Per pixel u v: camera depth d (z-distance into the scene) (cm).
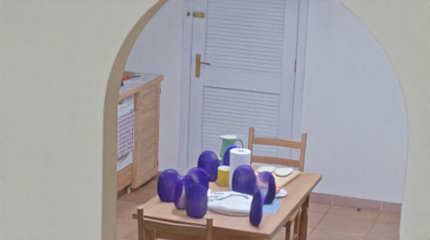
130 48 321.0
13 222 336.5
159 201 552.0
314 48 792.8
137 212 488.6
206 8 815.9
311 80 798.7
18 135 329.2
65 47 317.3
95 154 321.2
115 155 330.3
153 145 840.7
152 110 831.3
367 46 778.7
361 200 803.3
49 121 324.4
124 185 800.3
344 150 801.0
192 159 845.5
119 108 773.3
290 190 582.3
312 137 807.5
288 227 623.3
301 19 790.5
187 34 823.9
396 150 787.1
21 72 324.3
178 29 826.8
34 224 333.9
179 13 823.8
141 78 820.3
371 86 783.8
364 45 779.3
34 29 319.7
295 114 807.2
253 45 809.3
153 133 837.6
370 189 800.1
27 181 331.5
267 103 815.1
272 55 805.8
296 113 806.8
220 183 585.3
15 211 335.4
